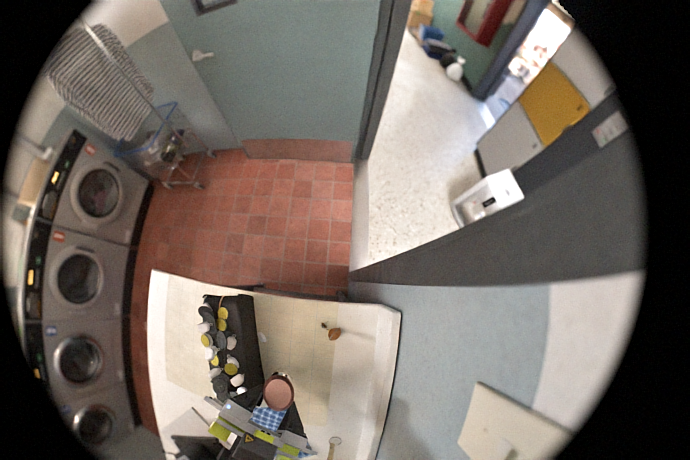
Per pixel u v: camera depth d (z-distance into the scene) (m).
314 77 0.740
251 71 0.697
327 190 1.397
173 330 0.361
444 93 1.758
